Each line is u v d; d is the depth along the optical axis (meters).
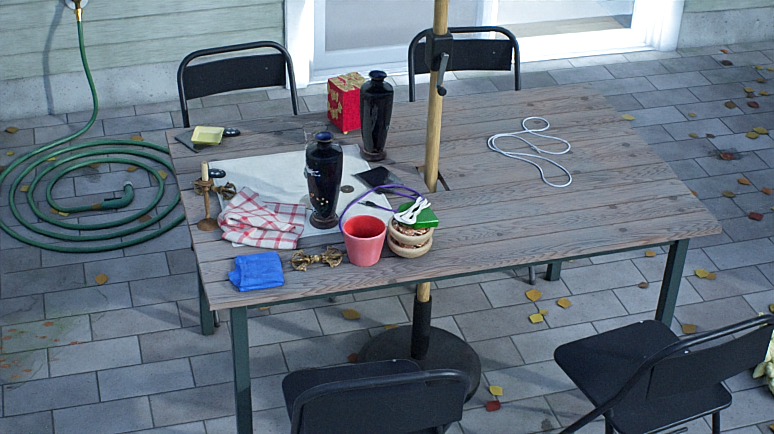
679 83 5.397
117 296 3.933
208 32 4.973
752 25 5.772
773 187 4.642
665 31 5.620
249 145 3.351
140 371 3.618
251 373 3.627
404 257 2.909
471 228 3.025
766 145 4.930
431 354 3.612
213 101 5.115
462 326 3.850
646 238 3.013
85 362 3.644
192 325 3.816
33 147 4.749
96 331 3.774
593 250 2.982
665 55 5.648
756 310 3.958
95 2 4.756
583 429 3.454
